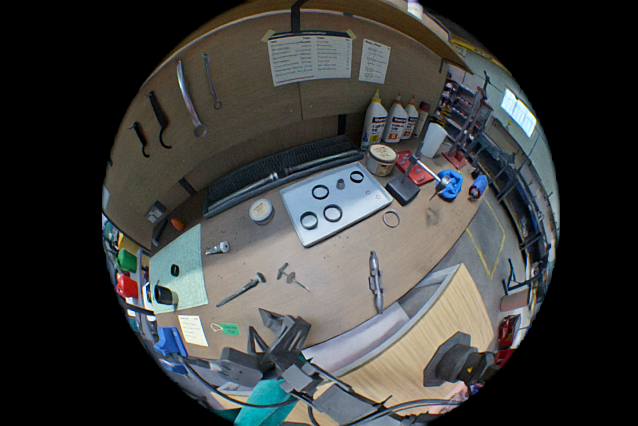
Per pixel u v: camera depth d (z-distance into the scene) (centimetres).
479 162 197.3
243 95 28.4
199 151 33.4
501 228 133.9
